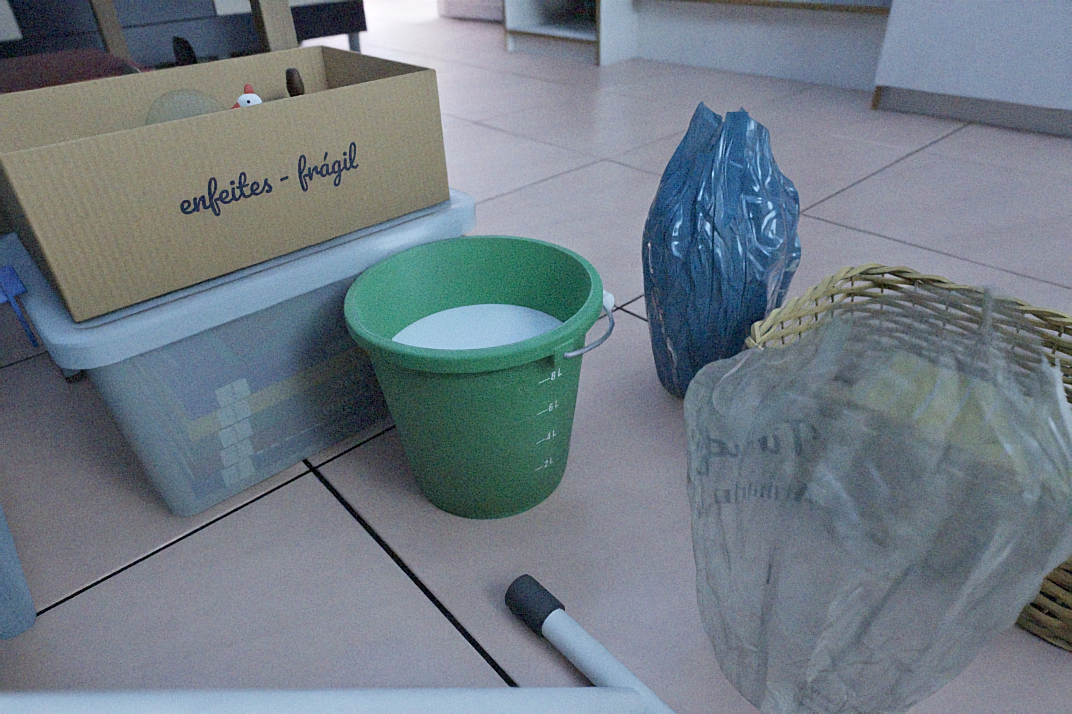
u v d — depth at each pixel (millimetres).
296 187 559
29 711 159
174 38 1027
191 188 506
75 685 479
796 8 1775
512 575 540
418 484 612
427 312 634
